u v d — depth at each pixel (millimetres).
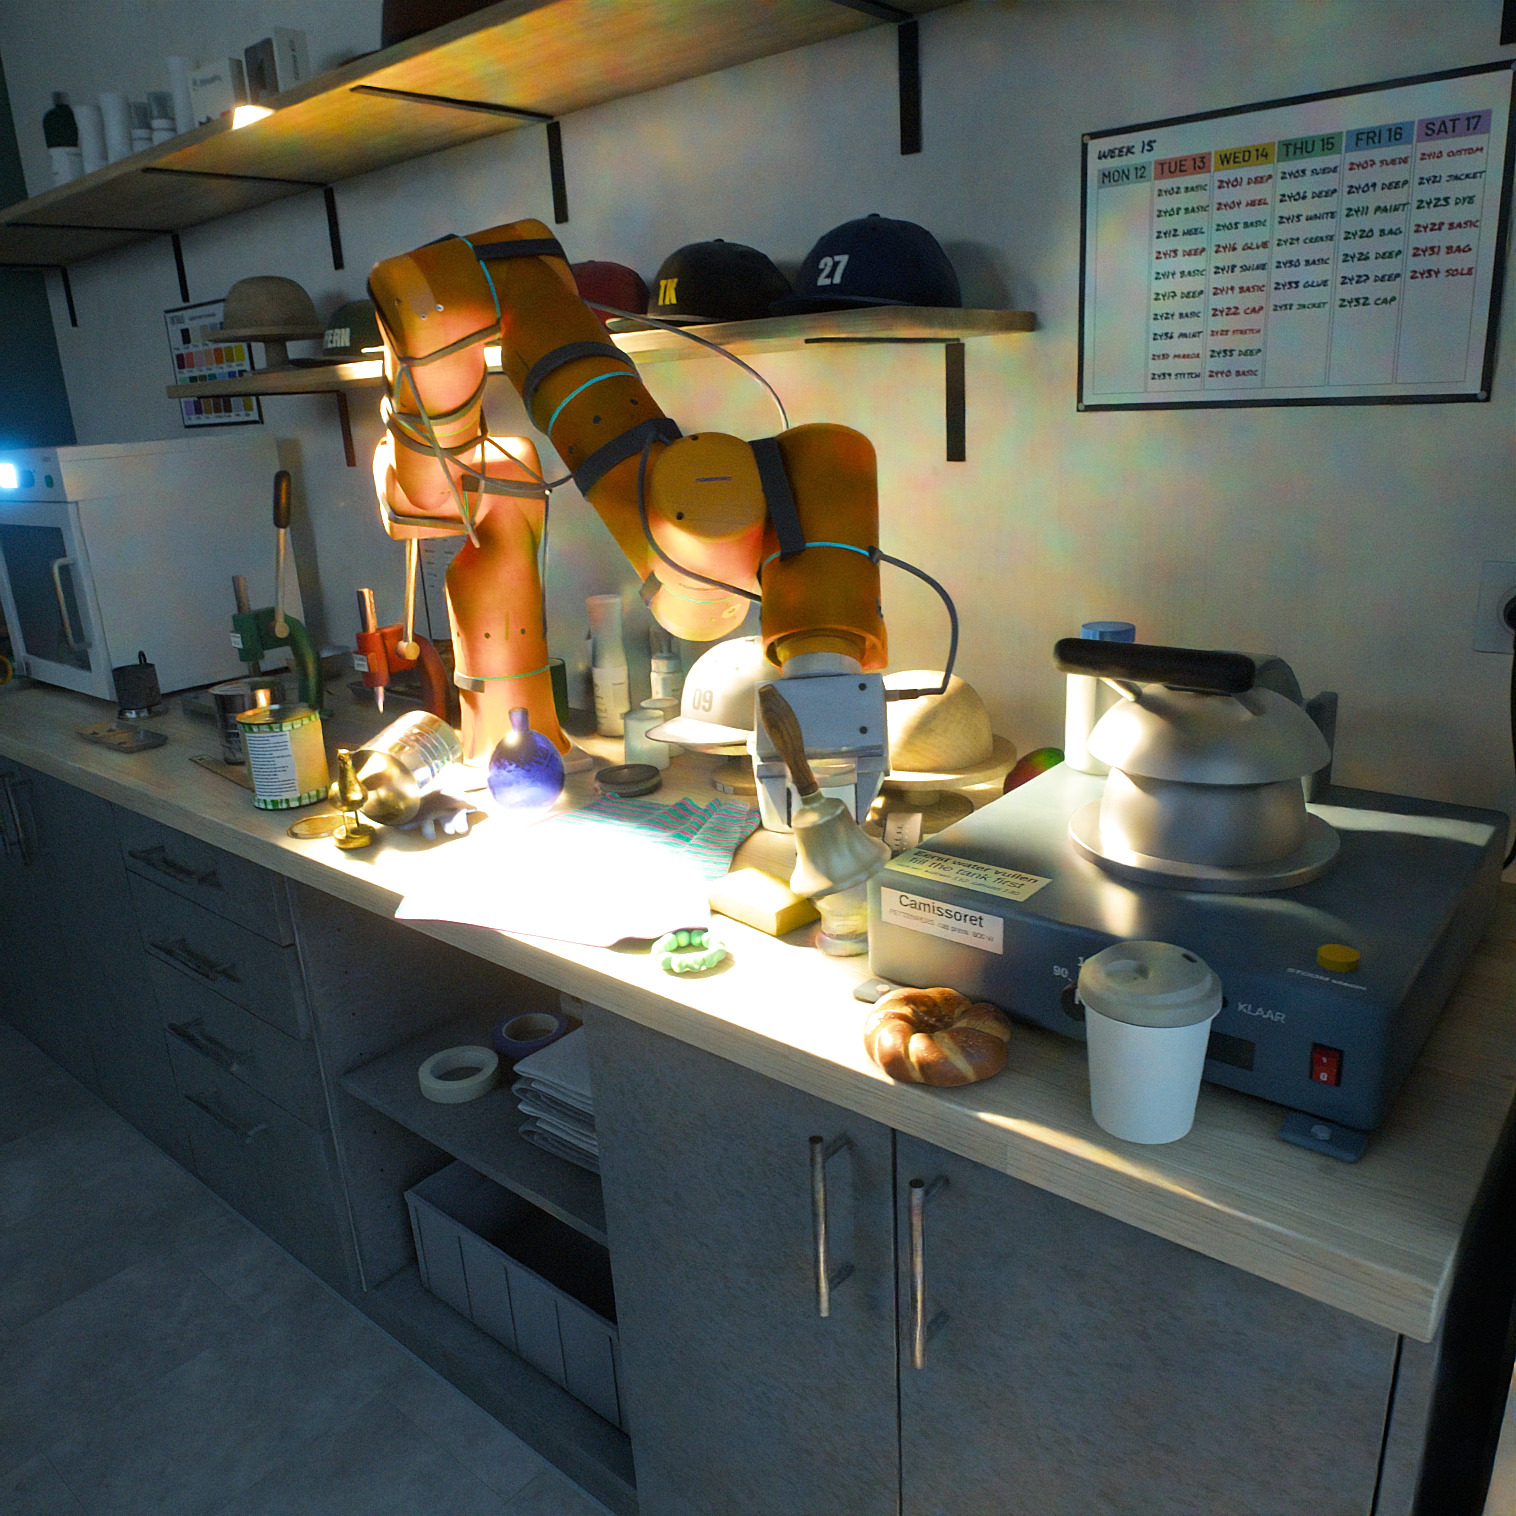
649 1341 1231
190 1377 1788
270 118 1552
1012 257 1284
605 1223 1309
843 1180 972
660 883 1190
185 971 1814
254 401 2359
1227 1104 803
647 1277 1201
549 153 1671
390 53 1353
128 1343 1861
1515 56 958
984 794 1436
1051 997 878
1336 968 767
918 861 983
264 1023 1666
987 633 1428
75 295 2774
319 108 1518
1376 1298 655
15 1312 1936
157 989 1918
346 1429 1684
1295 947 802
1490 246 1000
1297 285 1105
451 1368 1726
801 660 924
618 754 1678
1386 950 791
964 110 1274
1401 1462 714
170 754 1804
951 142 1293
